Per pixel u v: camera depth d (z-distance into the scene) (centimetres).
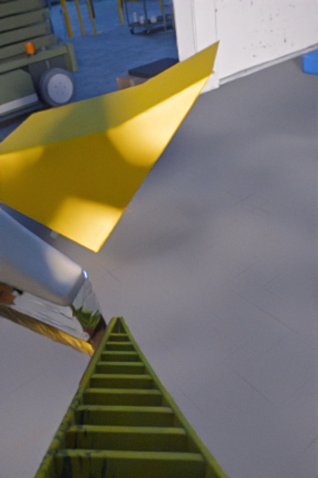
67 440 8.3
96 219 39.6
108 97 41.8
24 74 393.6
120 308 35.8
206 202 48.4
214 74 83.0
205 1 74.3
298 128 62.4
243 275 37.1
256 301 34.2
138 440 8.2
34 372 31.4
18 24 381.0
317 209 44.0
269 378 28.2
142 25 742.0
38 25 393.3
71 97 434.5
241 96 78.5
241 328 32.1
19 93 397.8
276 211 44.8
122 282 38.6
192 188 51.7
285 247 39.5
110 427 8.4
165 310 34.8
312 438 24.4
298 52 101.0
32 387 30.3
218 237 42.4
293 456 23.7
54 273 10.6
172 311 34.6
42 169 36.9
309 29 99.8
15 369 31.9
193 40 76.9
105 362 11.8
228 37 85.2
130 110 35.0
